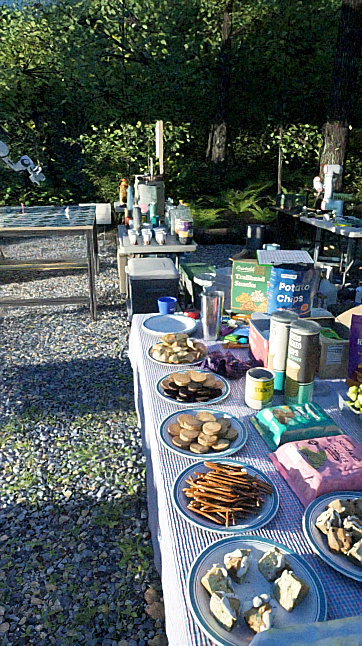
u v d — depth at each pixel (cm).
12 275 559.0
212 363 142.5
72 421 253.1
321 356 140.1
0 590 154.0
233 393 132.9
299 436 109.1
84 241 781.0
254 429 115.4
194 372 140.7
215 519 84.1
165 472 99.4
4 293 485.9
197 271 456.4
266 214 972.5
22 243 765.8
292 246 712.1
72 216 437.6
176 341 154.8
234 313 192.8
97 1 1031.0
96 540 174.8
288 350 127.2
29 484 203.4
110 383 296.7
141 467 215.6
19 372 309.6
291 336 120.0
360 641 57.7
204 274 422.8
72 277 551.9
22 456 221.7
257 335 146.4
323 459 95.9
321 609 67.5
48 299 394.5
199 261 644.4
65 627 142.2
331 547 78.6
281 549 78.0
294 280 150.6
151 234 383.5
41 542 173.6
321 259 608.1
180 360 148.2
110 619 144.4
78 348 346.9
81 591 154.3
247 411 123.4
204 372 141.5
